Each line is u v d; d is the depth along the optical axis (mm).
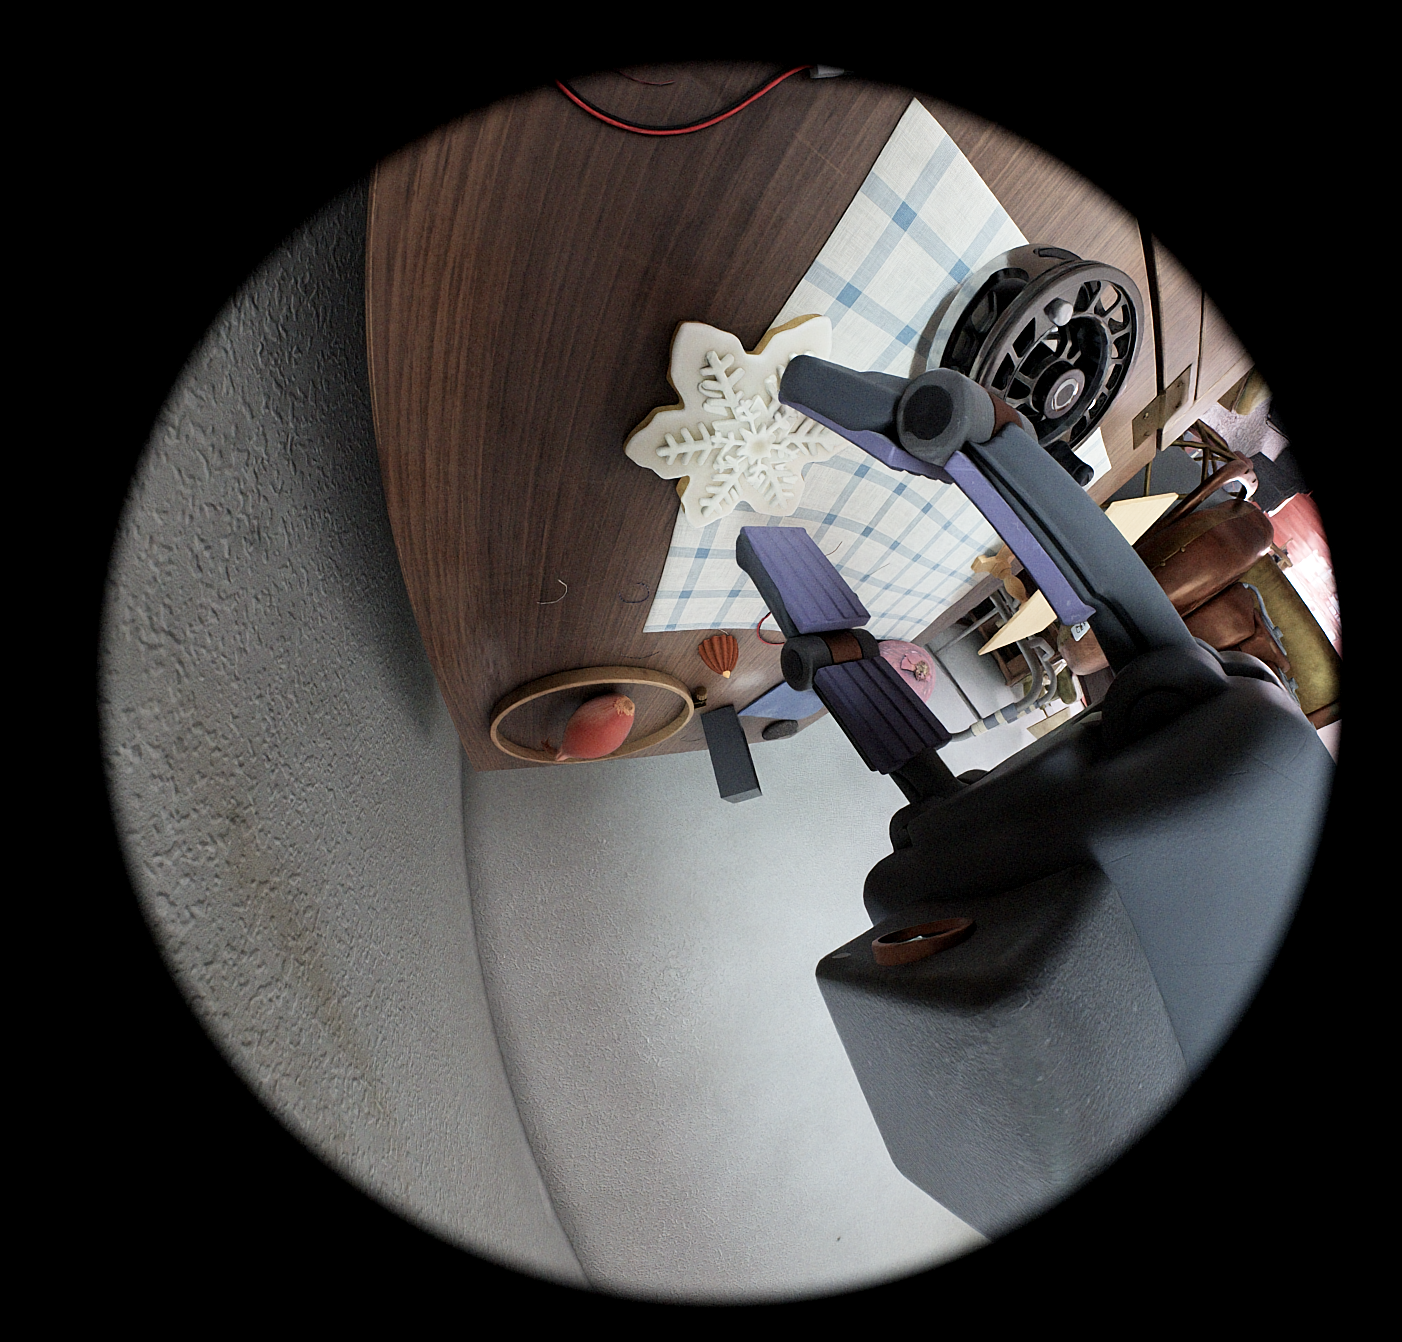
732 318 79
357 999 100
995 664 2217
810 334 80
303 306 54
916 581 241
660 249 58
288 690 99
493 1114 206
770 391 94
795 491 136
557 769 616
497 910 449
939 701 1441
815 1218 293
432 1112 113
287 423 72
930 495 164
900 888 50
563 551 142
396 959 157
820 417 64
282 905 74
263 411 58
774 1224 275
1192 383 91
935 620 315
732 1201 293
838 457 134
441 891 300
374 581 189
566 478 113
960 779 68
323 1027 69
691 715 323
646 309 72
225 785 59
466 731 252
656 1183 287
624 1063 397
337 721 143
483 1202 98
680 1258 205
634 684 265
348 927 115
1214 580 213
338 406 102
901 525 182
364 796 167
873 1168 380
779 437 109
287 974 63
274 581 86
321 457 102
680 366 83
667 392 96
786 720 455
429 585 129
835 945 662
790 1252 239
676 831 659
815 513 161
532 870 508
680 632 222
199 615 50
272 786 84
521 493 111
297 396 72
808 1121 421
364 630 179
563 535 134
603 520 134
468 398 77
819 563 104
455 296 52
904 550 204
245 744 71
